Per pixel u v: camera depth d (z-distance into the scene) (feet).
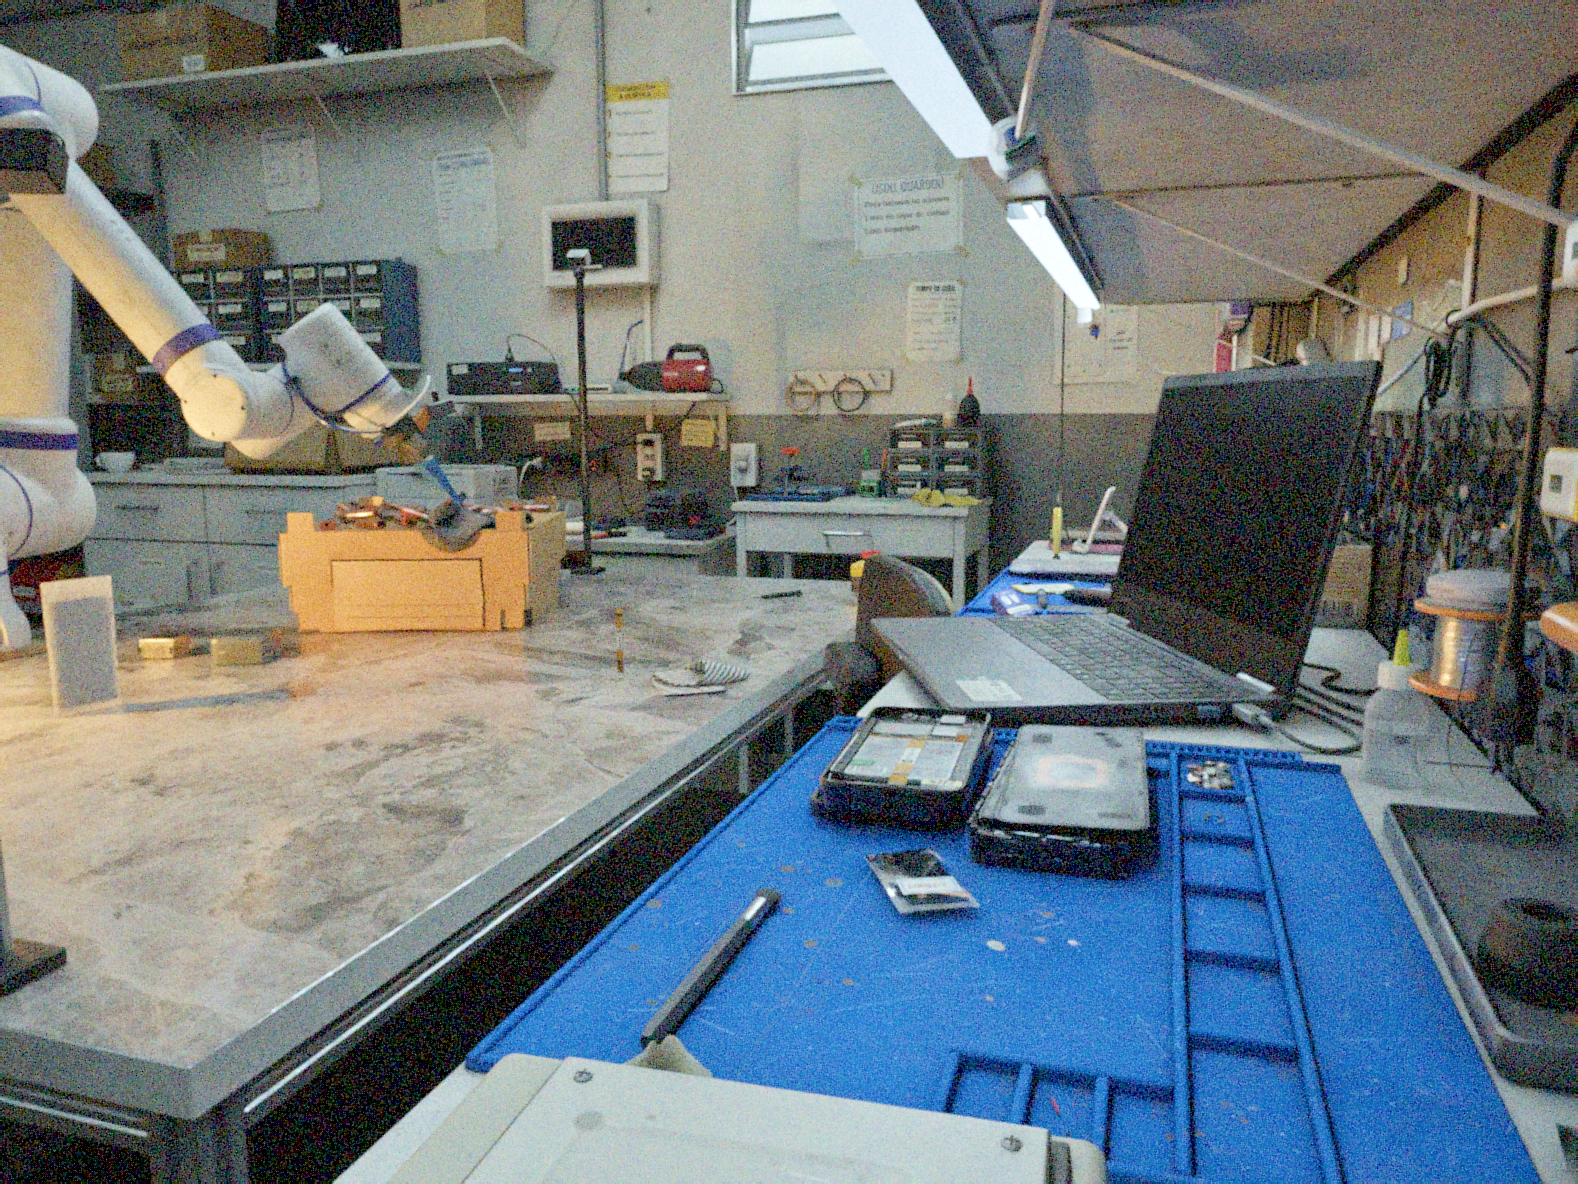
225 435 5.303
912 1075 1.258
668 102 10.729
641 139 10.868
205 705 4.647
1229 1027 1.354
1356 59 1.904
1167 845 1.927
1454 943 1.468
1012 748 2.310
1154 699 2.716
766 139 10.501
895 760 2.127
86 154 12.112
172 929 2.609
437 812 3.376
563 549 7.377
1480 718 1.847
